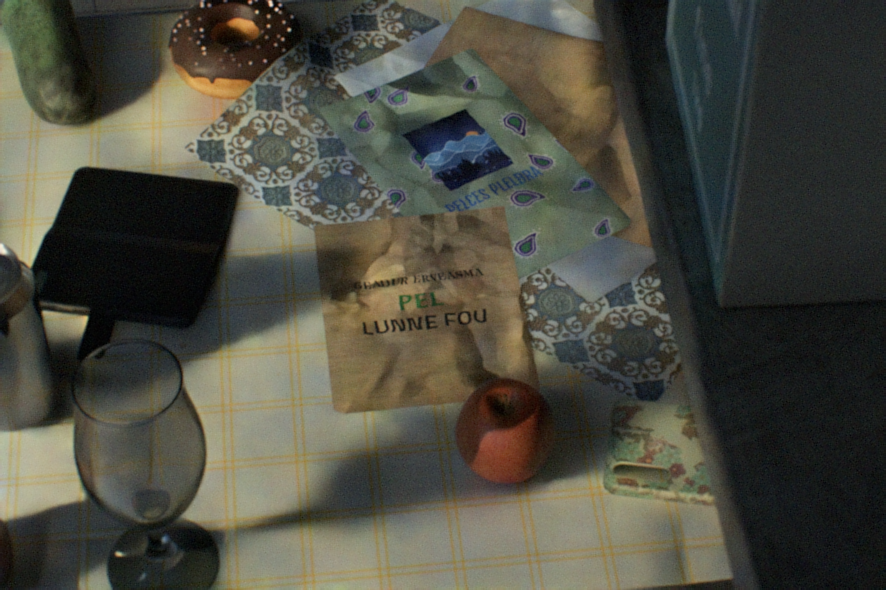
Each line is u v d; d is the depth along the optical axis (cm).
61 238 136.5
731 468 57.2
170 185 141.3
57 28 146.6
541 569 119.3
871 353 60.4
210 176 142.6
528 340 131.9
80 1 261.5
